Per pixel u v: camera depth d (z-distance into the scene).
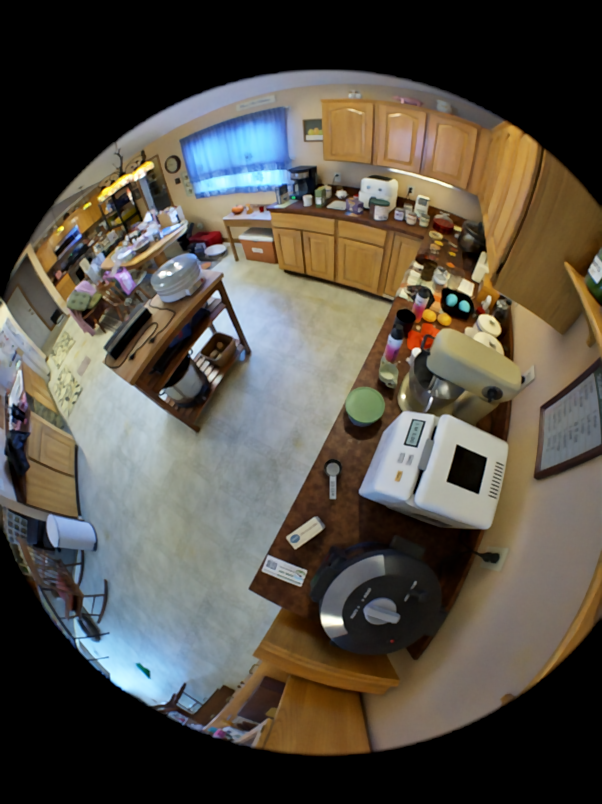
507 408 0.818
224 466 1.768
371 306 2.361
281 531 0.768
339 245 1.923
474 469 0.538
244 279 2.607
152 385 1.334
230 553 1.515
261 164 1.648
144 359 1.104
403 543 0.572
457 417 0.847
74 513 1.379
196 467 1.764
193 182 1.951
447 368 0.657
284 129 1.159
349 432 0.899
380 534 0.757
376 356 1.025
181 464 1.771
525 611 0.270
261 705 0.411
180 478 1.727
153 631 1.139
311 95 0.688
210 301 1.599
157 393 1.311
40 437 1.154
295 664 0.464
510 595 0.358
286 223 1.879
